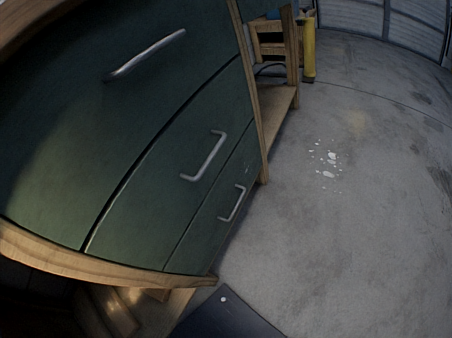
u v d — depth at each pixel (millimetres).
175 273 393
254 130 539
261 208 807
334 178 777
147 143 230
